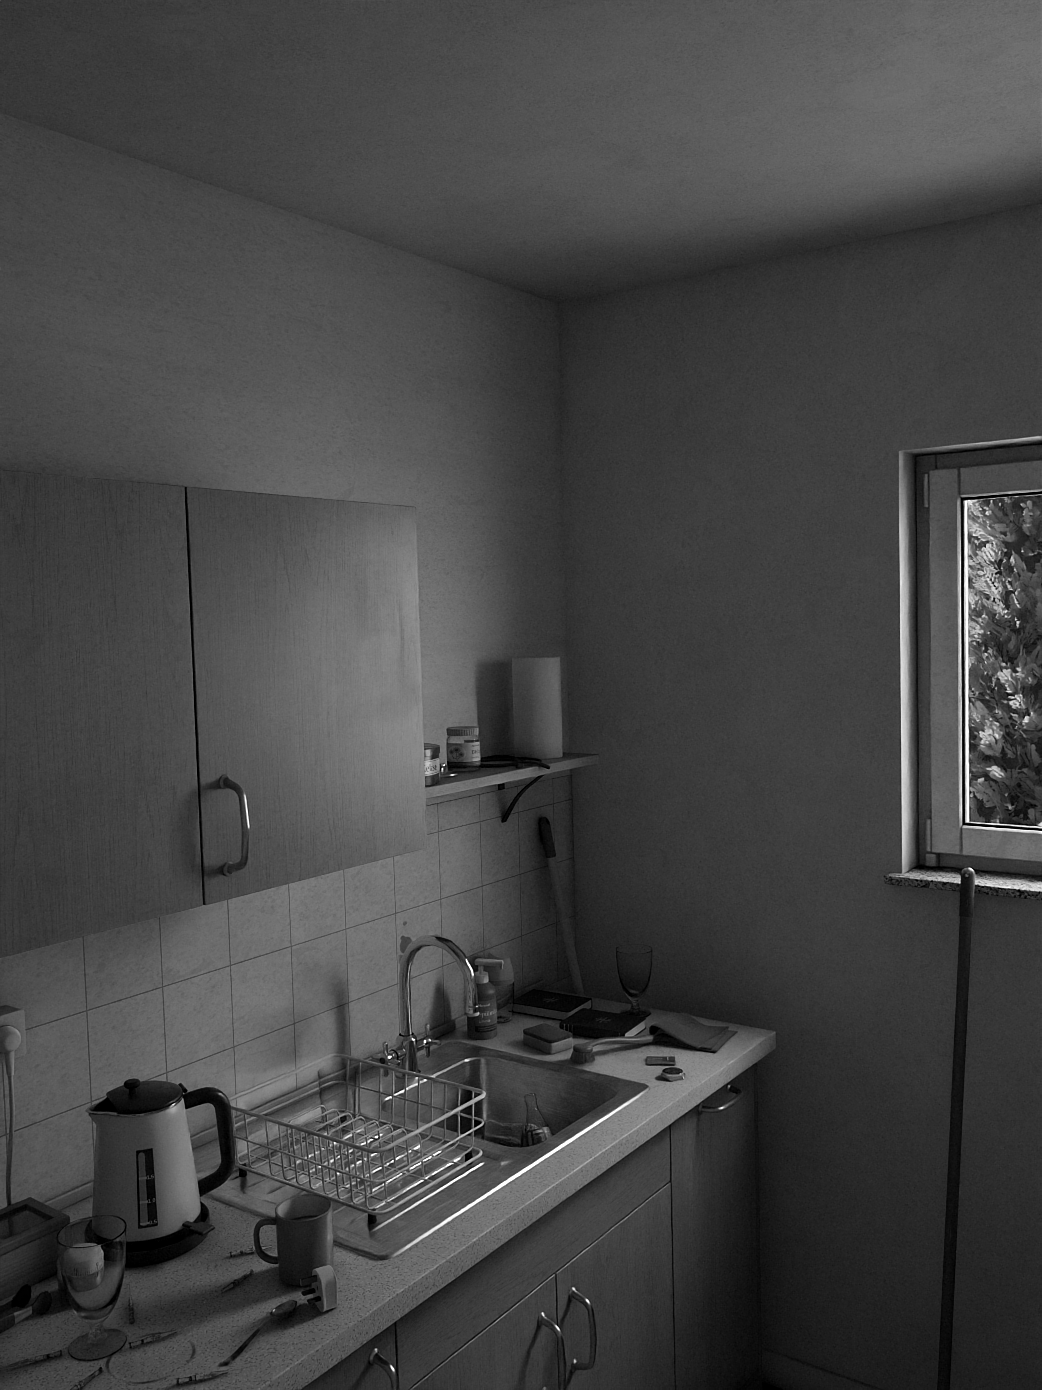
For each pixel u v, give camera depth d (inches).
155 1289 66.90
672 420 114.08
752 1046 101.84
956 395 98.98
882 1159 106.85
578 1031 105.40
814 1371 111.36
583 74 69.86
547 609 119.82
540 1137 90.68
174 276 83.18
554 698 110.13
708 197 91.06
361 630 79.51
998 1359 102.09
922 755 106.43
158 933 82.45
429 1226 72.71
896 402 101.84
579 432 120.11
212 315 85.86
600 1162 82.46
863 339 103.11
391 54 66.74
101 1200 70.34
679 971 117.50
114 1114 70.08
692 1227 96.76
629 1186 88.73
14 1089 74.03
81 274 77.36
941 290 99.13
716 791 113.93
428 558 105.15
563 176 85.89
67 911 62.27
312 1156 81.27
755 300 108.51
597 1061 99.39
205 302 85.35
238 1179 80.30
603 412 118.37
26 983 74.58
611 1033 103.81
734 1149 102.70
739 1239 103.71
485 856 111.73
